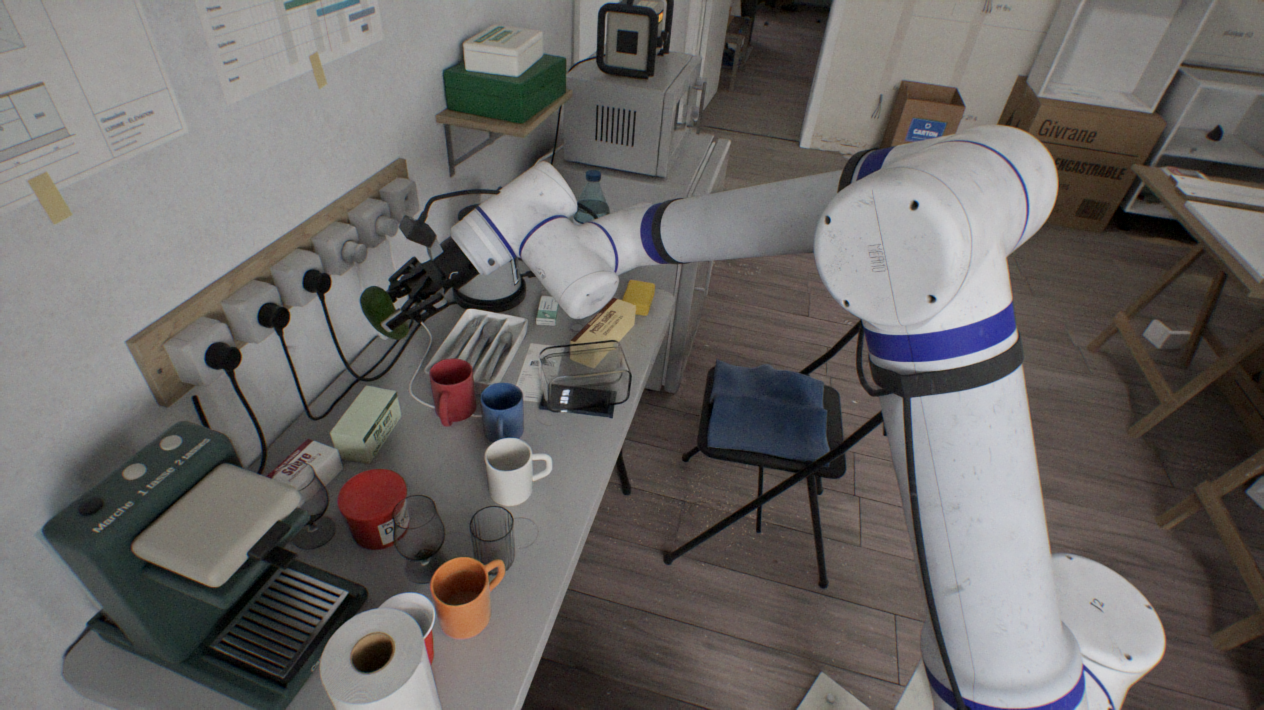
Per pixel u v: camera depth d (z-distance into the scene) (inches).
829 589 73.00
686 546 71.62
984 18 153.08
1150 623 30.87
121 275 33.45
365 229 49.57
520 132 58.30
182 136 35.09
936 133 153.36
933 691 28.94
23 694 33.28
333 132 46.72
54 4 27.76
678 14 157.29
